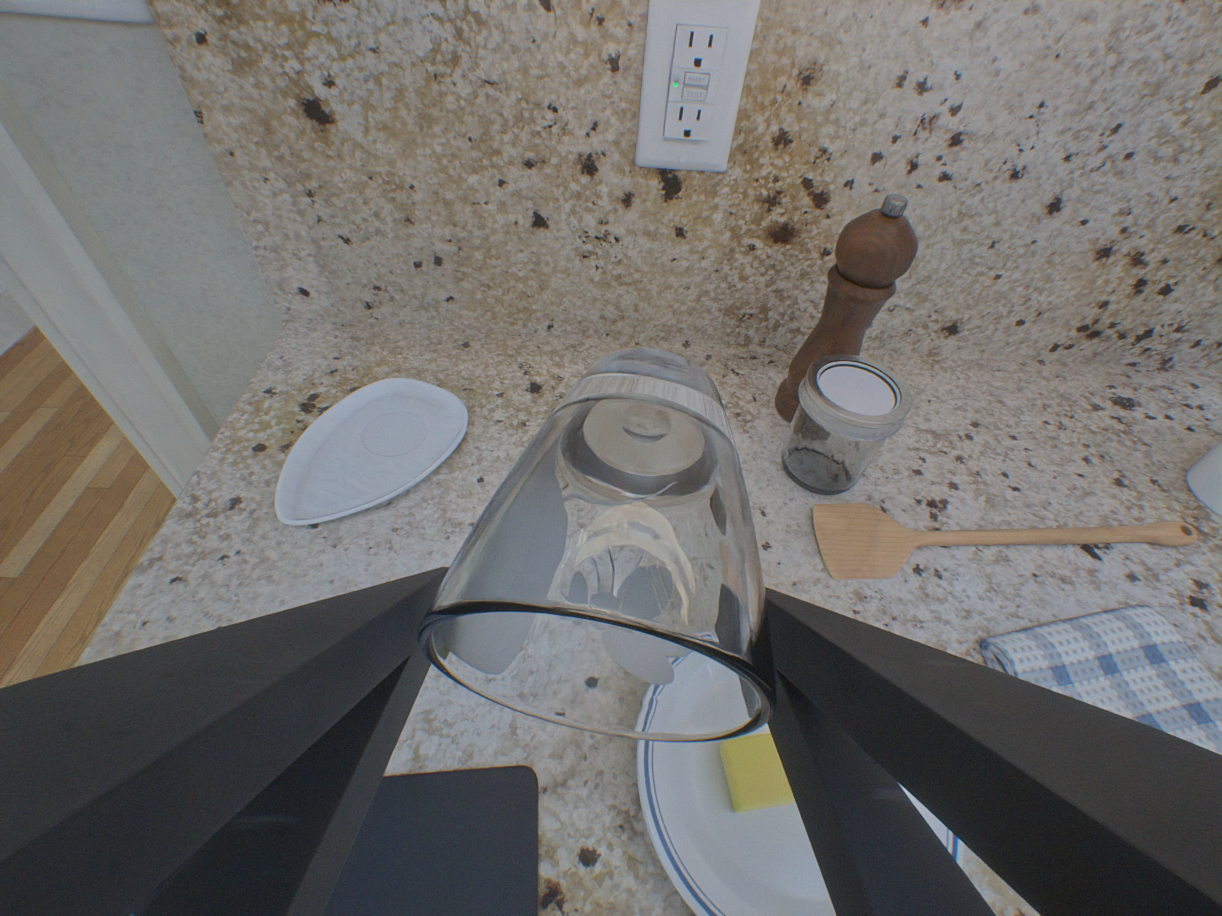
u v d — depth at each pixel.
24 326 1.850
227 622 0.344
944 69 0.396
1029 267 0.511
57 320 0.537
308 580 0.366
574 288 0.516
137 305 0.539
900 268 0.383
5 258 0.490
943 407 0.528
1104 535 0.427
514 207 0.461
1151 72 0.400
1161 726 0.339
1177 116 0.422
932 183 0.454
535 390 0.501
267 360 0.500
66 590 1.295
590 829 0.288
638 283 0.514
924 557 0.414
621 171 0.442
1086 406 0.545
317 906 0.064
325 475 0.416
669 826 0.279
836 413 0.380
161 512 1.449
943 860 0.067
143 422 0.640
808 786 0.076
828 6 0.369
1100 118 0.421
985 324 0.555
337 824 0.066
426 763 0.302
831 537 0.410
